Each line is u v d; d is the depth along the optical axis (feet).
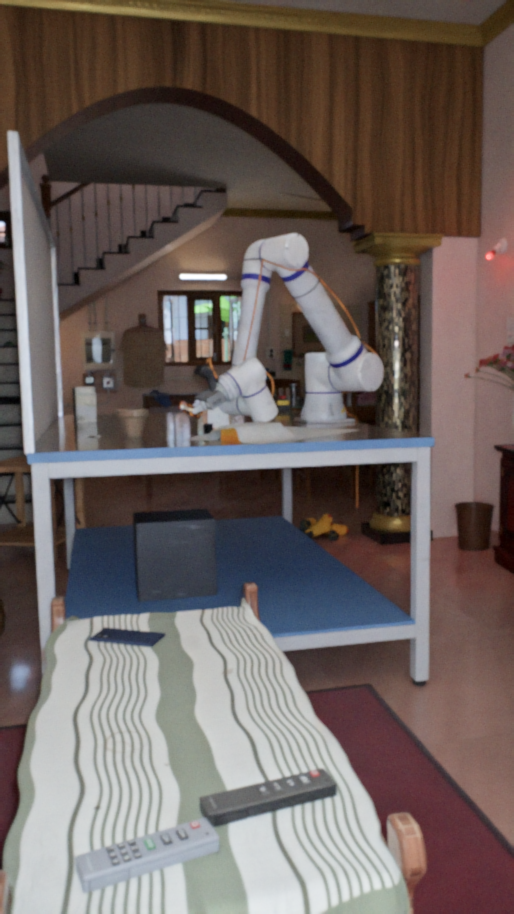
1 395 21.577
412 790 6.285
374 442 7.895
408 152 14.421
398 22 13.929
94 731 4.052
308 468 20.441
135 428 8.528
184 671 4.837
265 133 14.099
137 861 2.878
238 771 3.623
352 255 31.613
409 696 8.108
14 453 19.300
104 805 3.356
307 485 20.435
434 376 15.179
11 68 12.692
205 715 4.216
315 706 7.871
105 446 7.652
